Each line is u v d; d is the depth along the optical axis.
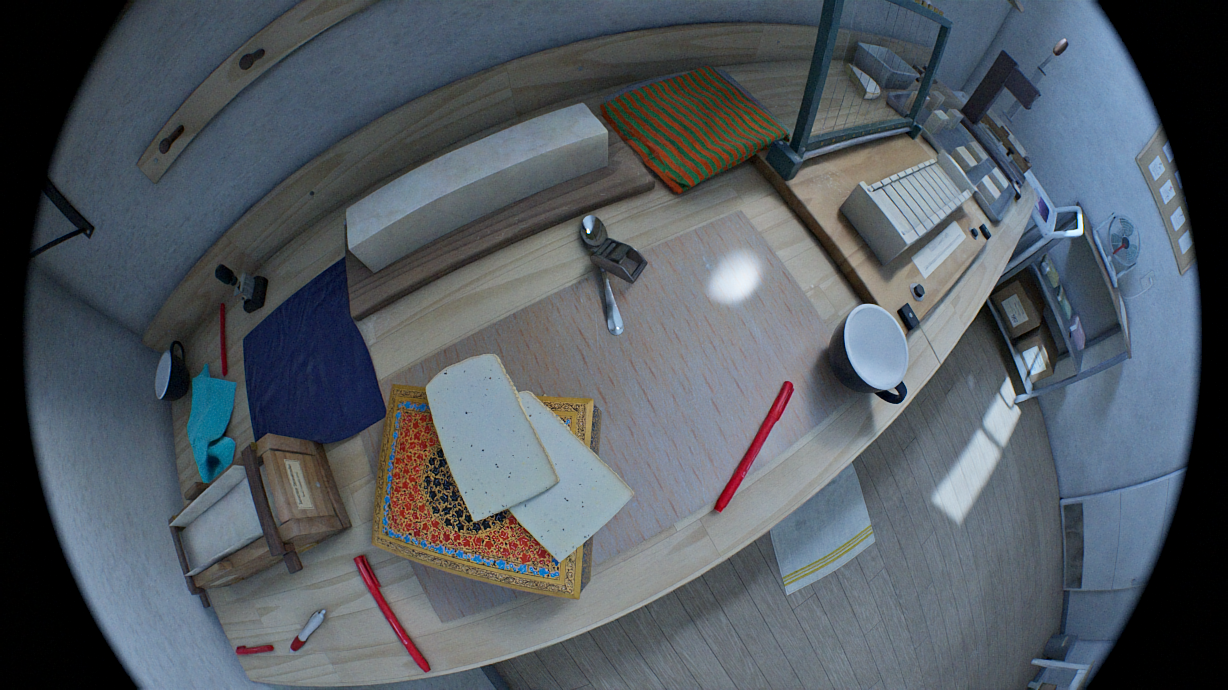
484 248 0.357
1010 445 1.059
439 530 0.221
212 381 0.301
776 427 0.309
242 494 0.208
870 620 0.865
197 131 0.163
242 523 0.197
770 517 0.283
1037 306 0.944
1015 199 0.471
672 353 0.332
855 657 0.809
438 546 0.216
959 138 0.522
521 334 0.337
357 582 0.249
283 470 0.220
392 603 0.246
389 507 0.230
